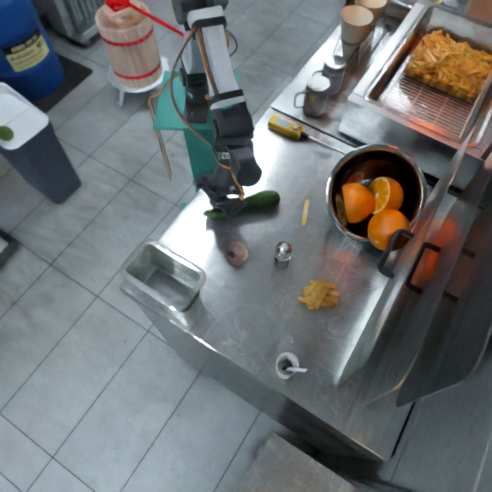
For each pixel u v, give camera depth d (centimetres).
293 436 157.7
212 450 154.6
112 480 148.7
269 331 88.5
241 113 79.1
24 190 207.8
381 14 130.8
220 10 73.2
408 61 119.7
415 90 119.8
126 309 179.8
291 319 89.9
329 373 84.6
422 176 91.4
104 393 163.0
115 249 193.5
